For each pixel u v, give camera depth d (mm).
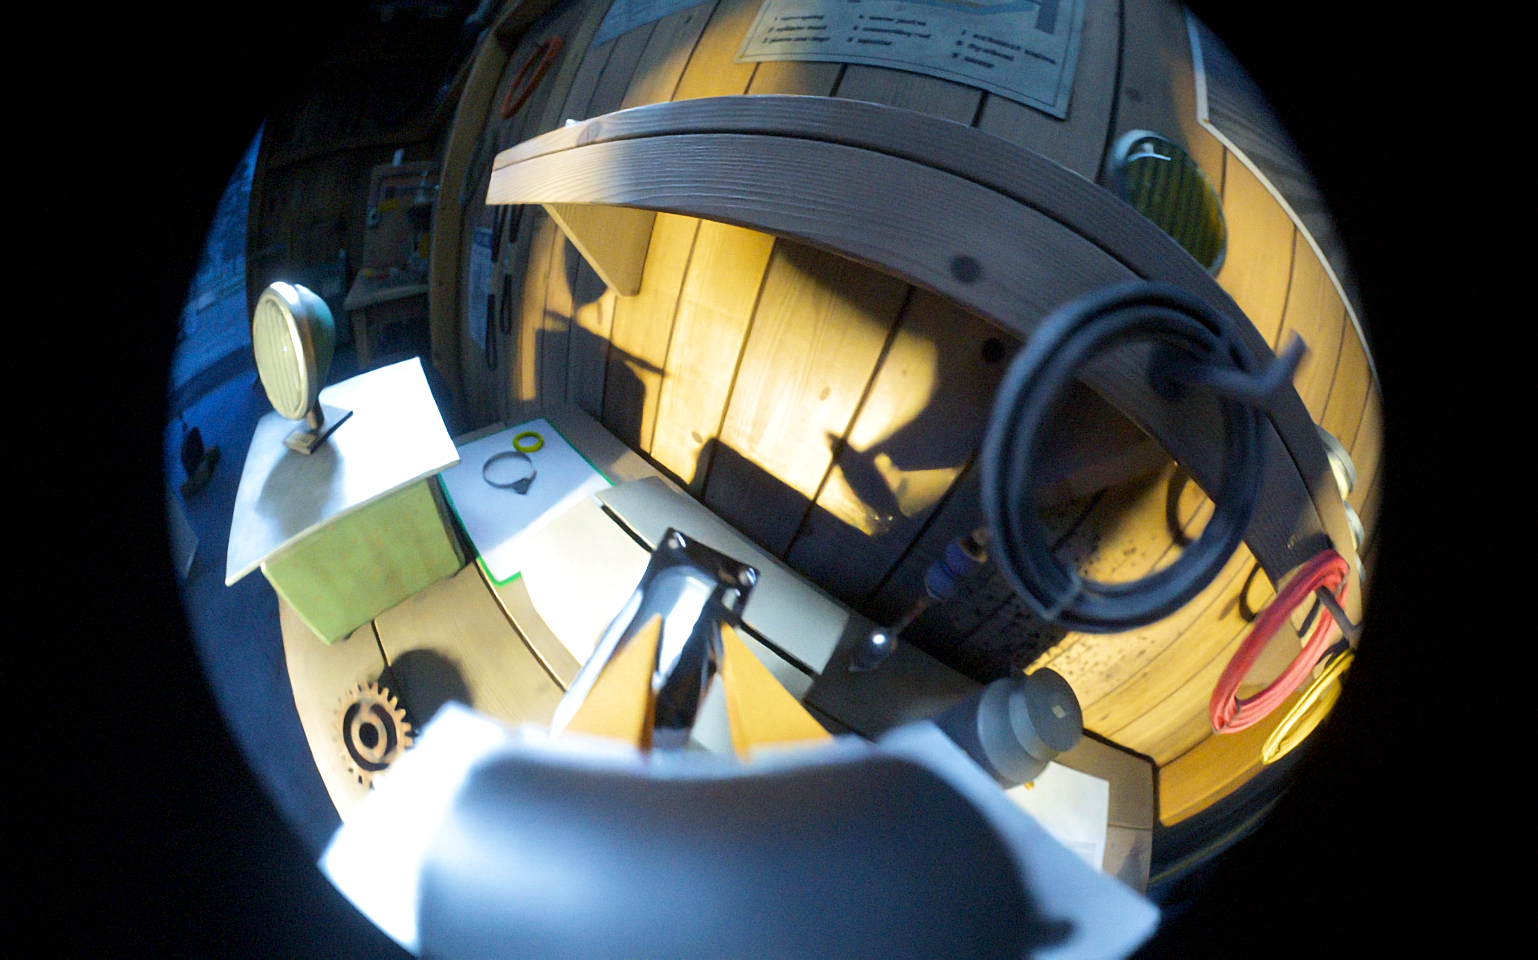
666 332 481
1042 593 97
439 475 359
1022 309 99
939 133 86
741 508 520
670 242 425
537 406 797
